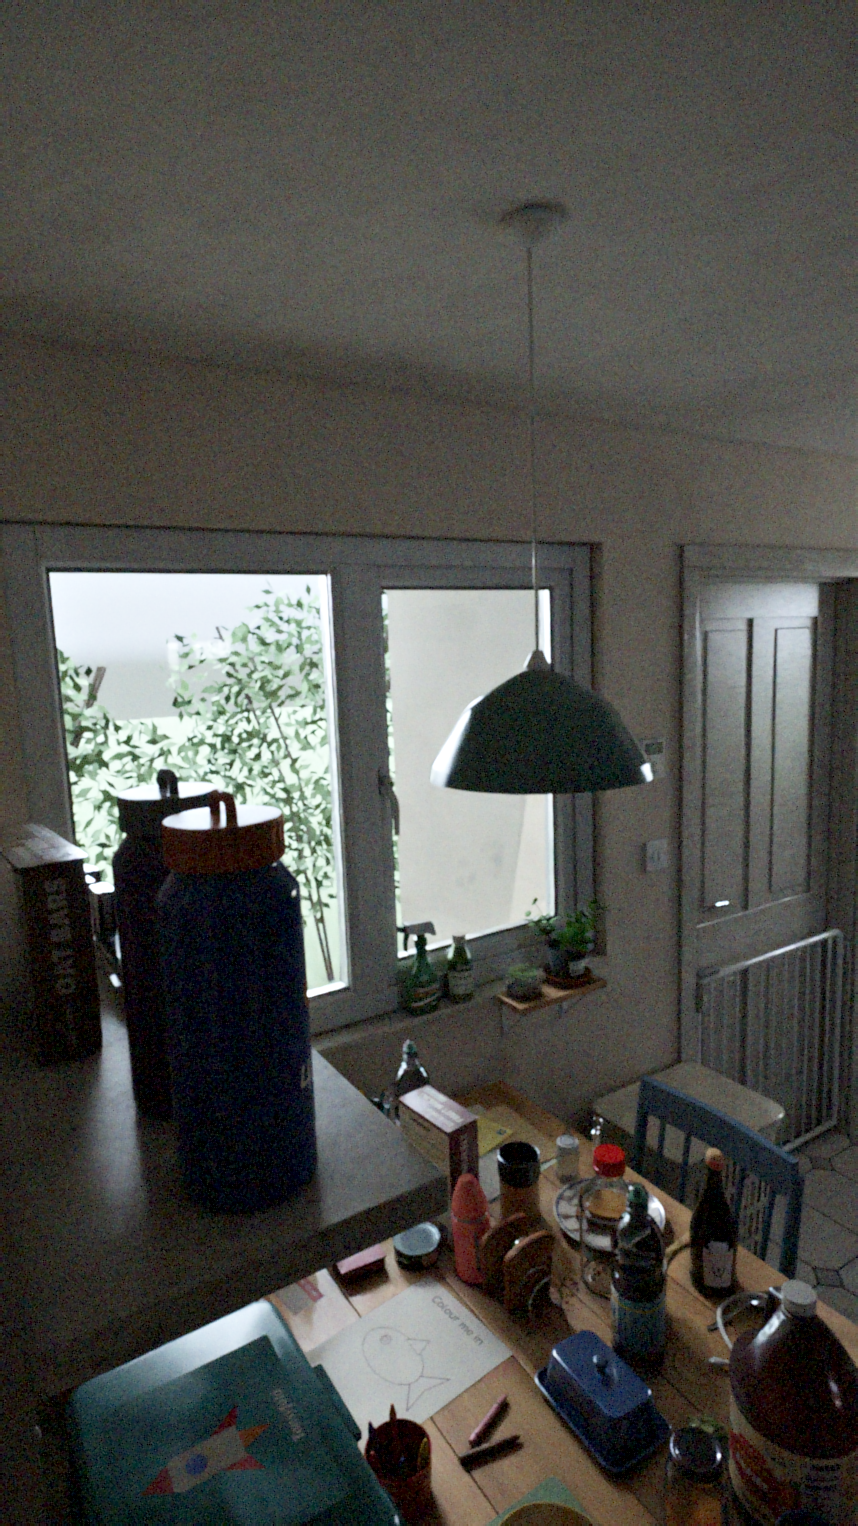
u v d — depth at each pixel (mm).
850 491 2662
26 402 1406
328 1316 1358
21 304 1274
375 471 1765
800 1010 2974
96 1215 384
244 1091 371
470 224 1085
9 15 703
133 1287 339
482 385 1766
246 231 1080
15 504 1413
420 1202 395
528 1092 2179
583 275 1251
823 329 1516
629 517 2165
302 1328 1336
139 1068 462
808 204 1068
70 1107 477
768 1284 1388
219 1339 566
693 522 2294
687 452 2254
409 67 785
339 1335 1319
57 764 1532
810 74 818
